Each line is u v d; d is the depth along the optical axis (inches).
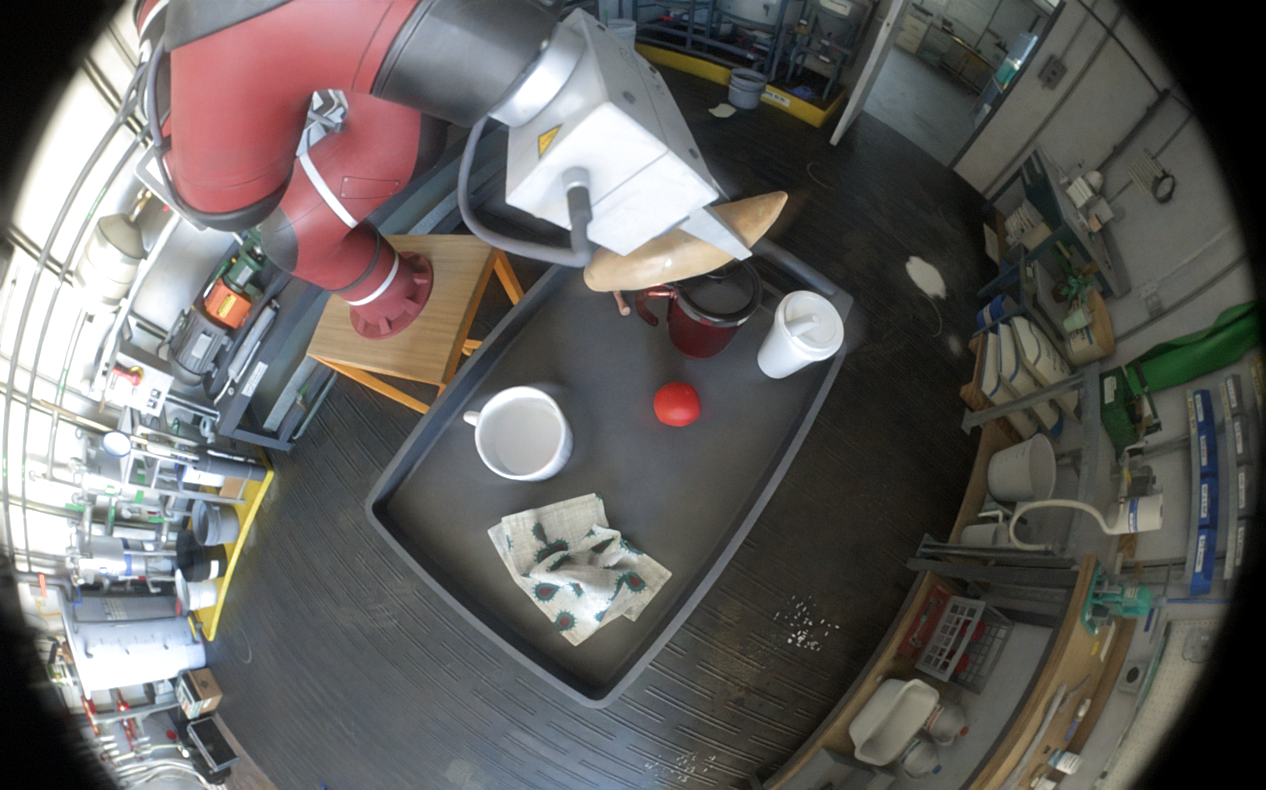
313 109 9.24
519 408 20.63
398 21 2.40
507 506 19.50
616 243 7.06
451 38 3.00
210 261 35.02
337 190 11.59
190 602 31.65
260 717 32.92
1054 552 19.22
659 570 18.49
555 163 4.77
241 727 29.97
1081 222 26.49
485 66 3.64
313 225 11.87
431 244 26.30
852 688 36.49
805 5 54.33
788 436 19.91
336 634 42.42
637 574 18.26
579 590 17.62
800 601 45.10
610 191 5.58
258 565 44.63
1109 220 25.41
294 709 35.84
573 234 4.68
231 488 43.41
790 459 18.33
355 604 44.34
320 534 47.34
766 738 38.50
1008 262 57.85
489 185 61.38
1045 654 12.84
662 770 37.38
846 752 31.28
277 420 47.71
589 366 21.68
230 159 2.90
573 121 4.30
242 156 3.08
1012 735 9.26
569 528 19.14
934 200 68.46
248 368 36.97
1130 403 16.15
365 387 54.49
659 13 82.47
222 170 2.94
